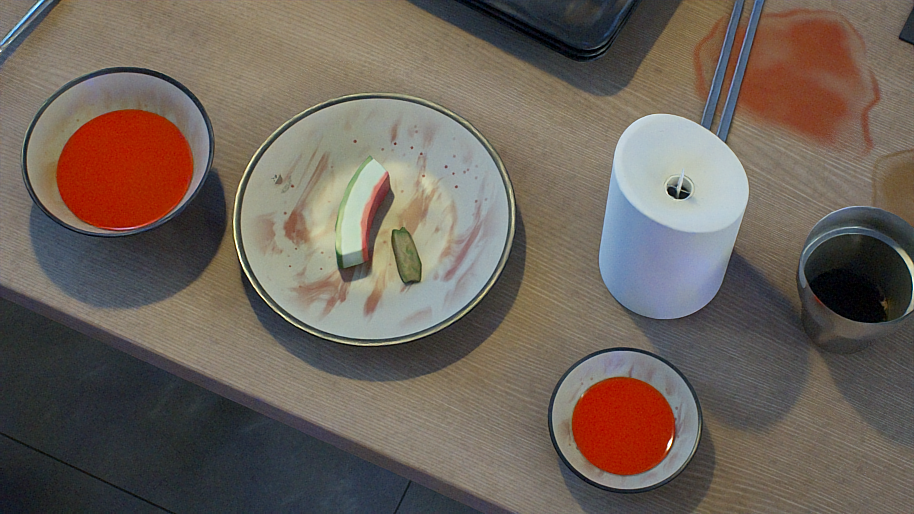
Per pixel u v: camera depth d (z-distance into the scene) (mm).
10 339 1840
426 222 1074
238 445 1789
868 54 1129
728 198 971
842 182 1091
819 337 1028
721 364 1041
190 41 1137
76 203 1062
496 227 1058
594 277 1065
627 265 1008
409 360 1044
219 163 1100
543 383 1037
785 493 1008
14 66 1130
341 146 1091
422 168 1088
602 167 1096
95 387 1817
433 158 1088
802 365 1040
